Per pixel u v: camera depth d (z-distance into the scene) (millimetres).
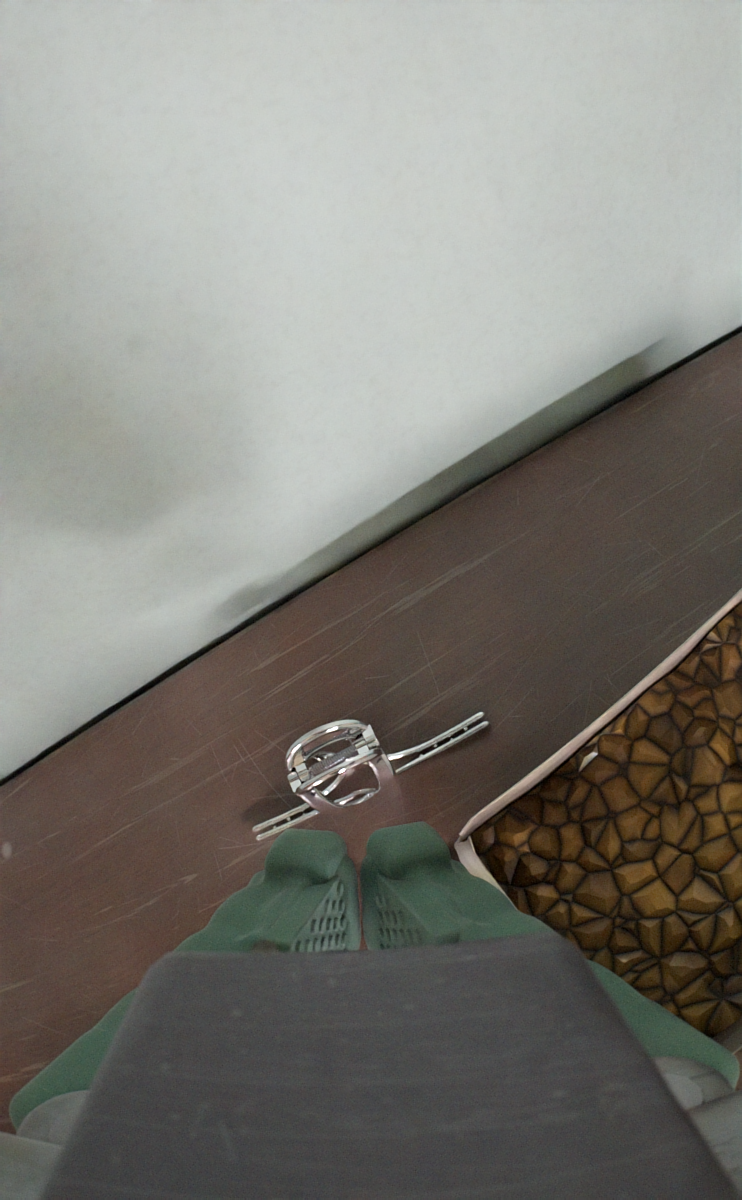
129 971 256
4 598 232
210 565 280
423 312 226
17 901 285
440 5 129
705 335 313
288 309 200
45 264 147
